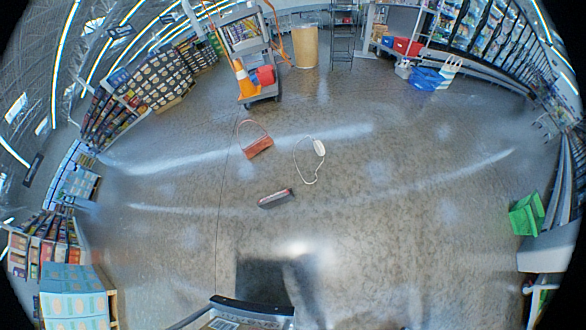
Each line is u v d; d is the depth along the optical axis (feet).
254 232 2.313
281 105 4.227
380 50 5.171
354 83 4.247
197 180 3.298
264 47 3.478
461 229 1.226
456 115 2.524
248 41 3.356
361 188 2.328
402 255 1.491
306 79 4.963
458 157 1.930
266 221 2.391
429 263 1.223
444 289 0.826
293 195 2.351
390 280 1.337
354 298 1.348
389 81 4.034
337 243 1.925
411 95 3.404
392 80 4.051
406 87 3.685
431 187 1.890
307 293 1.563
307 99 4.137
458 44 2.635
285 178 2.800
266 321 0.929
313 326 1.204
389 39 4.166
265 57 4.758
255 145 3.064
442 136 2.350
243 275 1.884
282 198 2.092
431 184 1.918
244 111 4.529
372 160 2.568
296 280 1.720
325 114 3.585
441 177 1.899
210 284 1.819
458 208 1.446
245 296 1.654
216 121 4.652
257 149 3.168
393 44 4.094
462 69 3.186
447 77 2.757
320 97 4.074
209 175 3.294
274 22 12.751
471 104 2.540
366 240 1.824
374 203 2.116
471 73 3.062
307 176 2.720
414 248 1.473
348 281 1.535
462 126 2.268
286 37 12.867
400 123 2.894
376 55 5.743
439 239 1.356
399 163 2.367
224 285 1.797
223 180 3.107
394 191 2.114
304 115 3.726
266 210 2.510
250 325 0.897
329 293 1.494
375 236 1.814
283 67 6.265
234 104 5.026
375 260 1.601
